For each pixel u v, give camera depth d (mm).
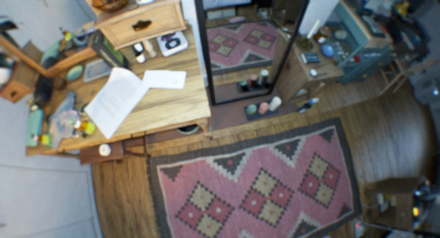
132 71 643
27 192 483
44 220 530
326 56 858
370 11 676
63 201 774
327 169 1172
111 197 1134
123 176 1193
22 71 404
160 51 670
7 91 368
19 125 534
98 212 1085
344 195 1091
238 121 1321
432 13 618
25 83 430
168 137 1291
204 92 604
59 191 771
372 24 668
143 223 1077
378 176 1116
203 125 796
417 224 427
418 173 1047
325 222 1033
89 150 814
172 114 580
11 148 440
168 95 603
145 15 421
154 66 646
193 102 592
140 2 382
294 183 1153
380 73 1476
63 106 579
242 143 1261
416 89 1339
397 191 703
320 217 1051
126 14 383
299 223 1050
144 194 1151
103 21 379
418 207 444
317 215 1059
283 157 1218
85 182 1089
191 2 624
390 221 712
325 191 1116
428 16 712
